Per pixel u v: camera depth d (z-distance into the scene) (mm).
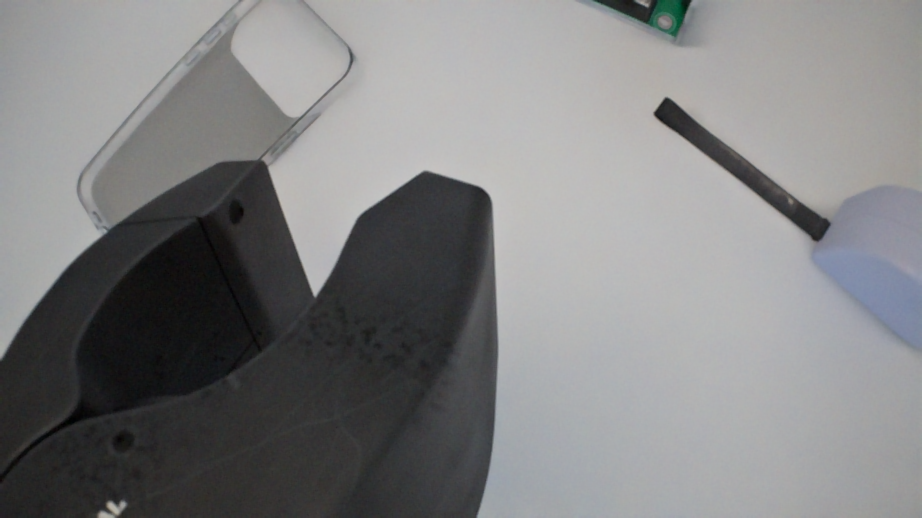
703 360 234
